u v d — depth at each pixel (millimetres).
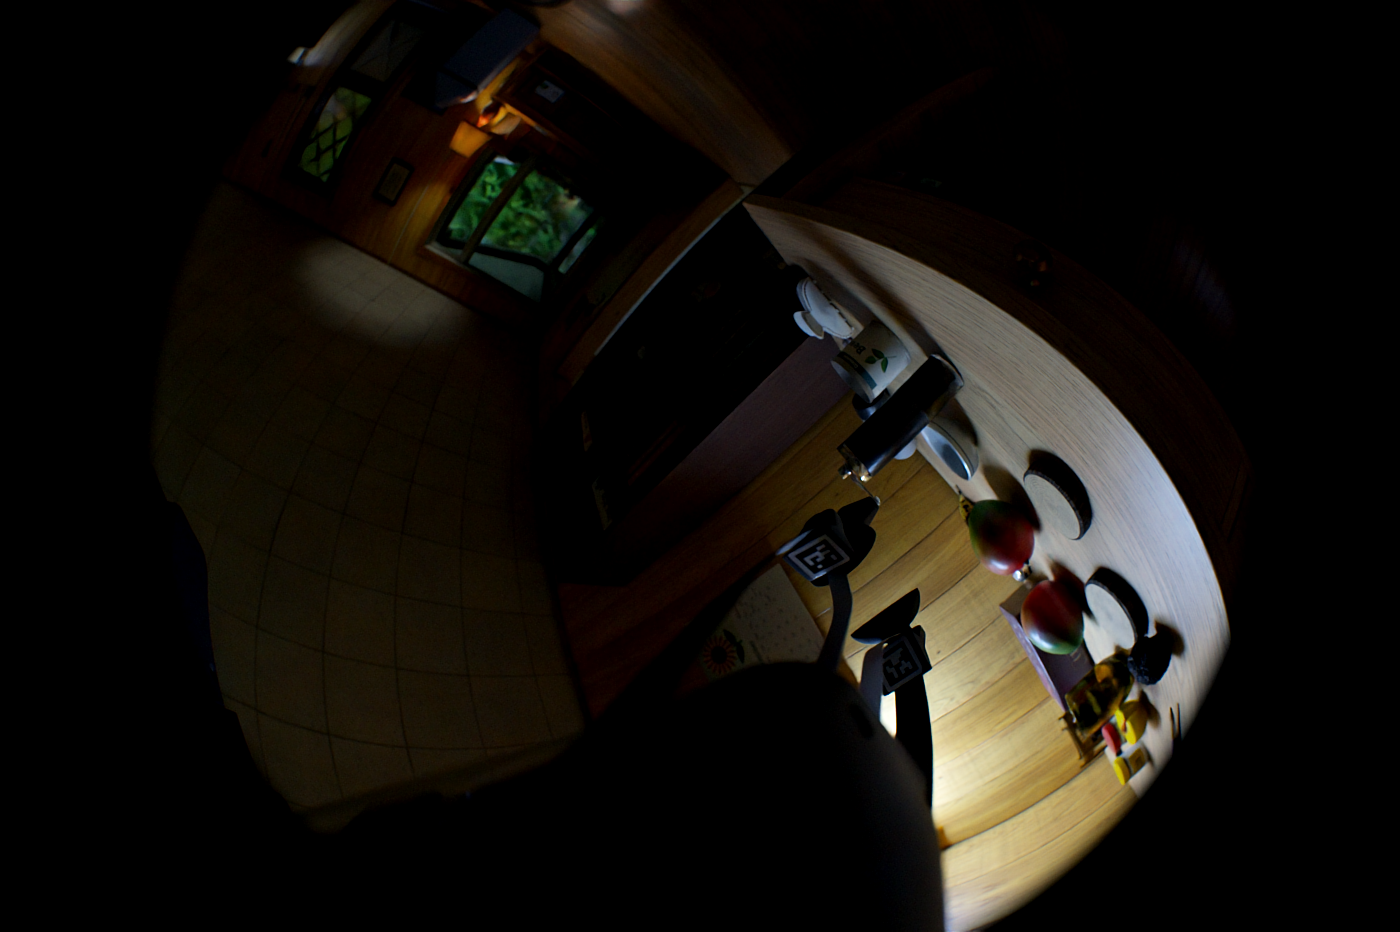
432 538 1124
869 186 275
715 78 847
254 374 478
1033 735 239
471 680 826
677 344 1406
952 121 384
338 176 894
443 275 2251
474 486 1524
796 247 358
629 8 479
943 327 219
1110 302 92
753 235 1163
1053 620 194
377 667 553
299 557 500
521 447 2045
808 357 702
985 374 204
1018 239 155
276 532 438
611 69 1104
